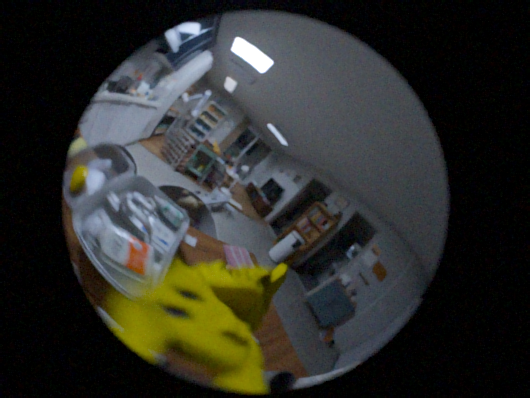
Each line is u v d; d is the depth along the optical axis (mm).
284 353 159
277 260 2281
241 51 770
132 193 230
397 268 867
